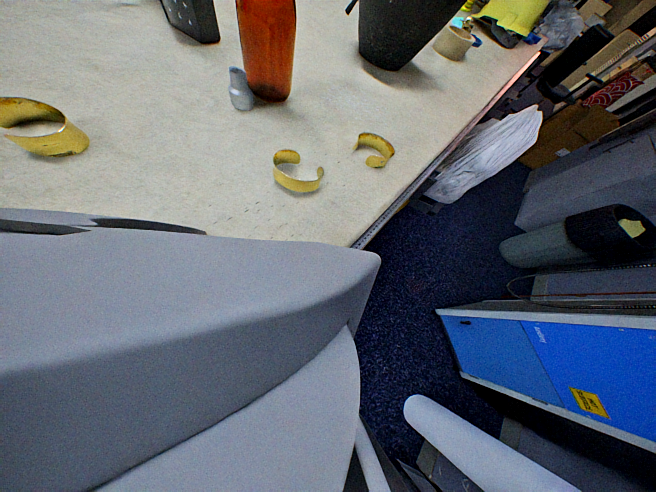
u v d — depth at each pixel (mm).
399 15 323
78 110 203
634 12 3456
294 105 297
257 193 221
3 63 201
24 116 180
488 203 1752
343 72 374
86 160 185
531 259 1364
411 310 1131
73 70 220
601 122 1695
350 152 290
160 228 68
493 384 857
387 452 837
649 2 3332
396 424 886
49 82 206
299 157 236
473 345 926
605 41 1725
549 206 1484
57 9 248
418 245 1339
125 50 251
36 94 198
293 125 279
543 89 2196
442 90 463
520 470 524
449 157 1274
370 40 374
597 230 1036
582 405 608
